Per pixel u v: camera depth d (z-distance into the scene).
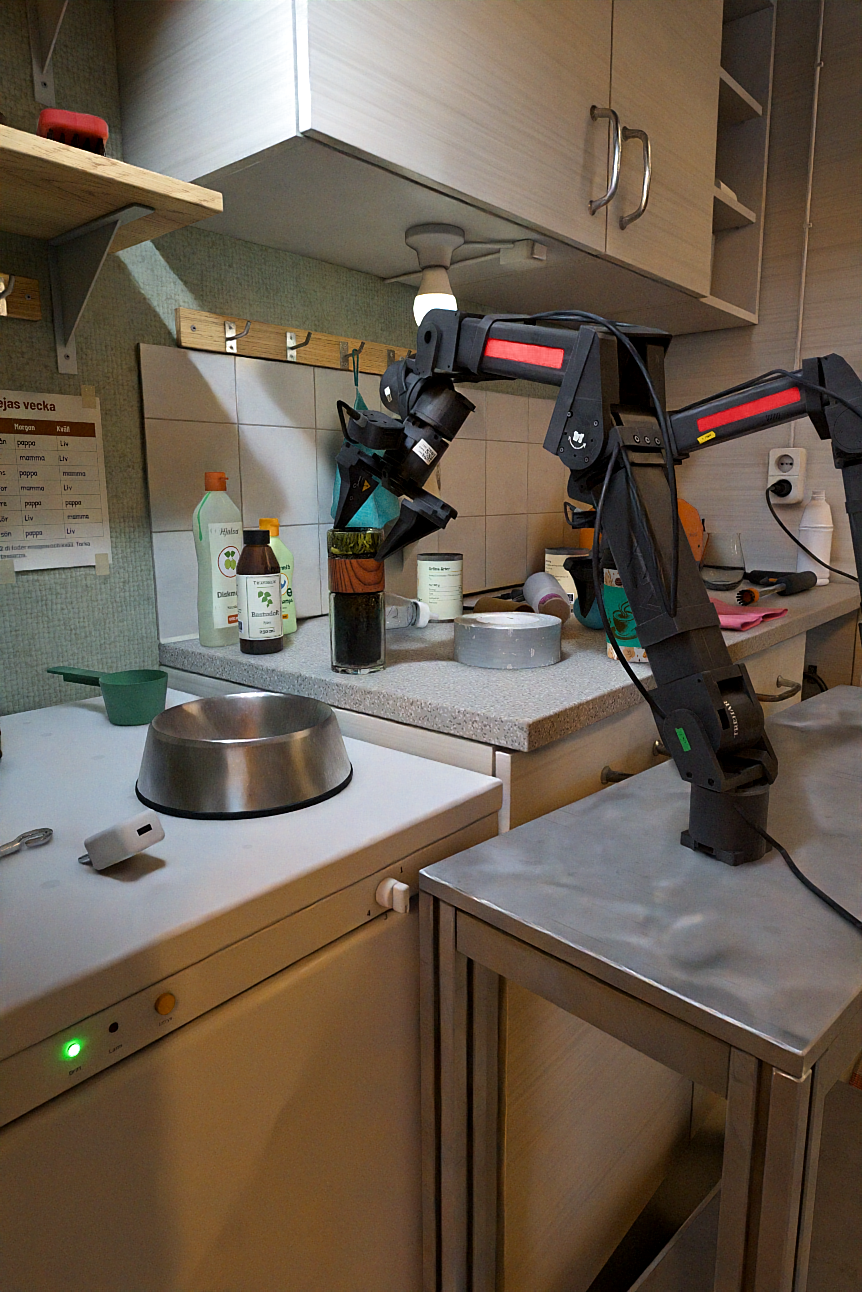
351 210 1.047
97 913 0.508
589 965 0.532
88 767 0.777
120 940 0.478
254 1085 0.552
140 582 1.110
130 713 0.906
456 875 0.637
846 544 1.754
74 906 0.517
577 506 1.929
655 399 0.641
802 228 1.721
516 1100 0.844
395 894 0.622
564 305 1.603
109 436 1.053
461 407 0.897
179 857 0.585
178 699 1.028
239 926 0.526
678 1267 0.911
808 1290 0.883
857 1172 1.035
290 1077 0.577
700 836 0.667
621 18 1.213
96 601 1.066
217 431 1.164
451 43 0.948
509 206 1.063
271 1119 0.568
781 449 1.771
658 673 0.686
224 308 1.160
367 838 0.616
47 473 0.996
